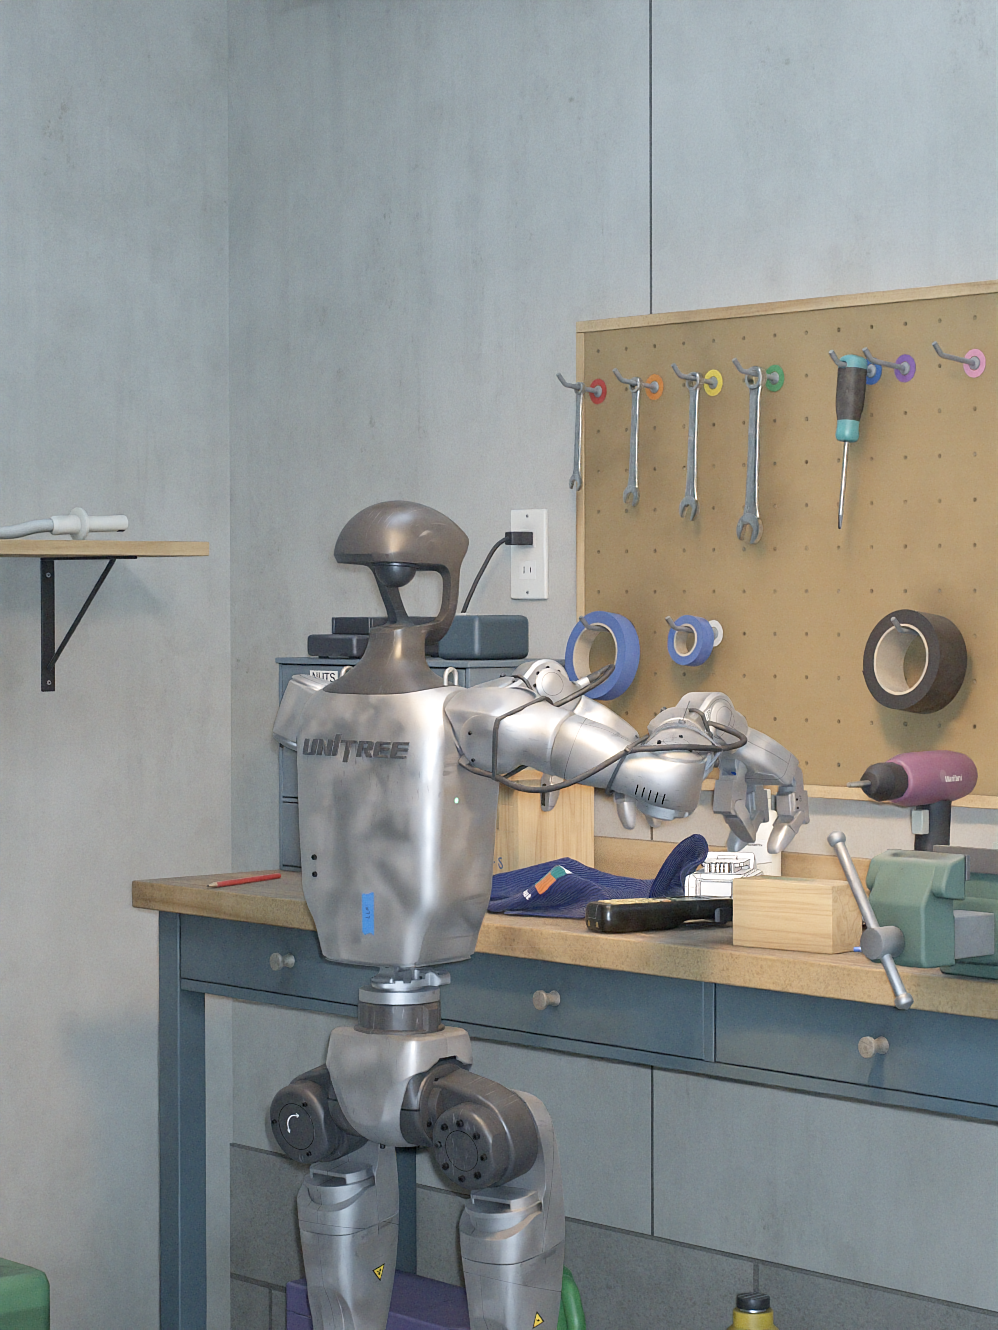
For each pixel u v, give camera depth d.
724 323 3.817
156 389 4.546
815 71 3.728
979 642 3.520
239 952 3.941
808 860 3.734
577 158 4.048
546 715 3.129
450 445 4.251
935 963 2.909
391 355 4.343
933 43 3.588
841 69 3.696
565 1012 3.478
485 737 3.138
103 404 4.485
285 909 3.821
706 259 3.872
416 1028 3.229
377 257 4.363
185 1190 4.052
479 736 3.142
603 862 4.007
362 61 4.381
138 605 4.531
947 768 3.335
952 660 3.493
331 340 4.445
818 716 3.710
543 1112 3.210
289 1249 4.548
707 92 3.866
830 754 3.696
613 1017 3.419
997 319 3.493
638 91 3.959
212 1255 4.638
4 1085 4.392
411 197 4.304
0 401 4.370
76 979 4.470
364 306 4.387
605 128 4.007
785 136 3.767
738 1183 3.858
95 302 4.473
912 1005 3.054
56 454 4.433
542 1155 3.197
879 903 2.937
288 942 3.863
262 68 4.557
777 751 3.294
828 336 3.687
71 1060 4.466
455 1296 3.985
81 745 4.469
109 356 4.491
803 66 3.742
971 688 3.530
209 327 4.608
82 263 4.457
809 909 3.227
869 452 3.641
